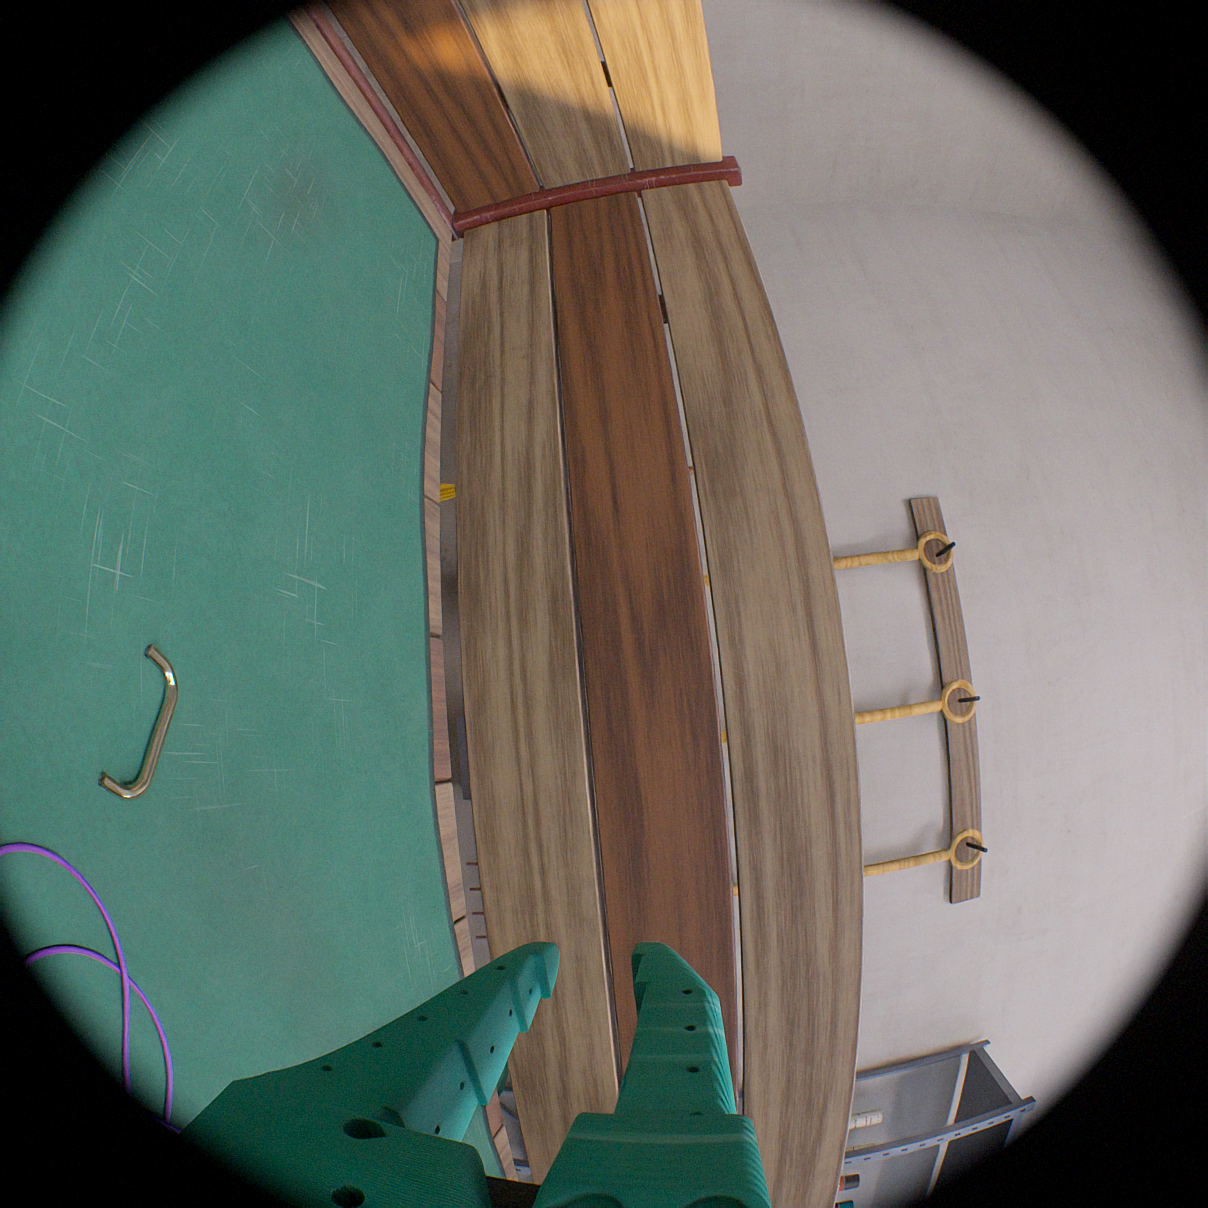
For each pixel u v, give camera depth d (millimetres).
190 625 293
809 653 559
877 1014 1375
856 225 1838
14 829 146
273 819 337
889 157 1573
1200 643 1293
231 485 337
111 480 234
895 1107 1267
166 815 248
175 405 282
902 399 1695
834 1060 468
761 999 502
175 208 249
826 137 1532
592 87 526
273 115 325
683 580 597
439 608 644
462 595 642
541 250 713
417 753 547
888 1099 1283
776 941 513
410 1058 65
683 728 571
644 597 602
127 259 220
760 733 555
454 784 1776
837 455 1711
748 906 526
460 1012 79
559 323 682
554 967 104
